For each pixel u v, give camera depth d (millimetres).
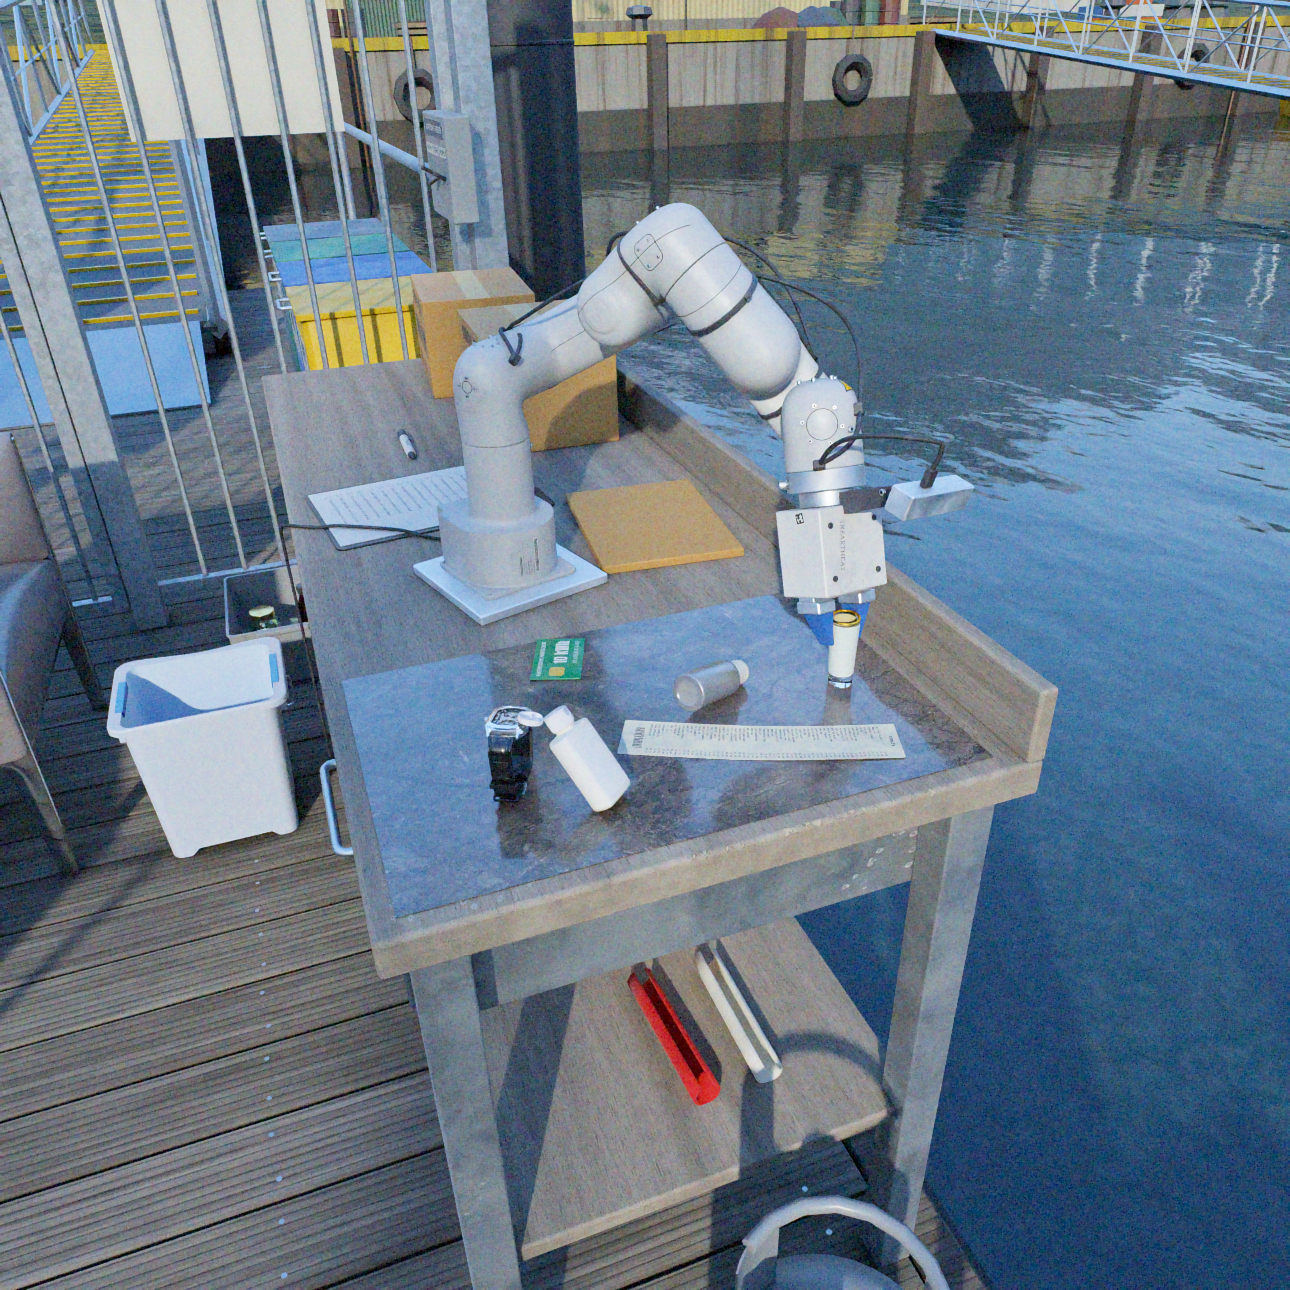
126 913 2010
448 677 1112
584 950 976
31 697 2007
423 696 1081
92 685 2600
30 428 4625
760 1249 979
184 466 4158
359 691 1092
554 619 1221
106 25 2358
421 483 1595
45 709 2641
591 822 901
